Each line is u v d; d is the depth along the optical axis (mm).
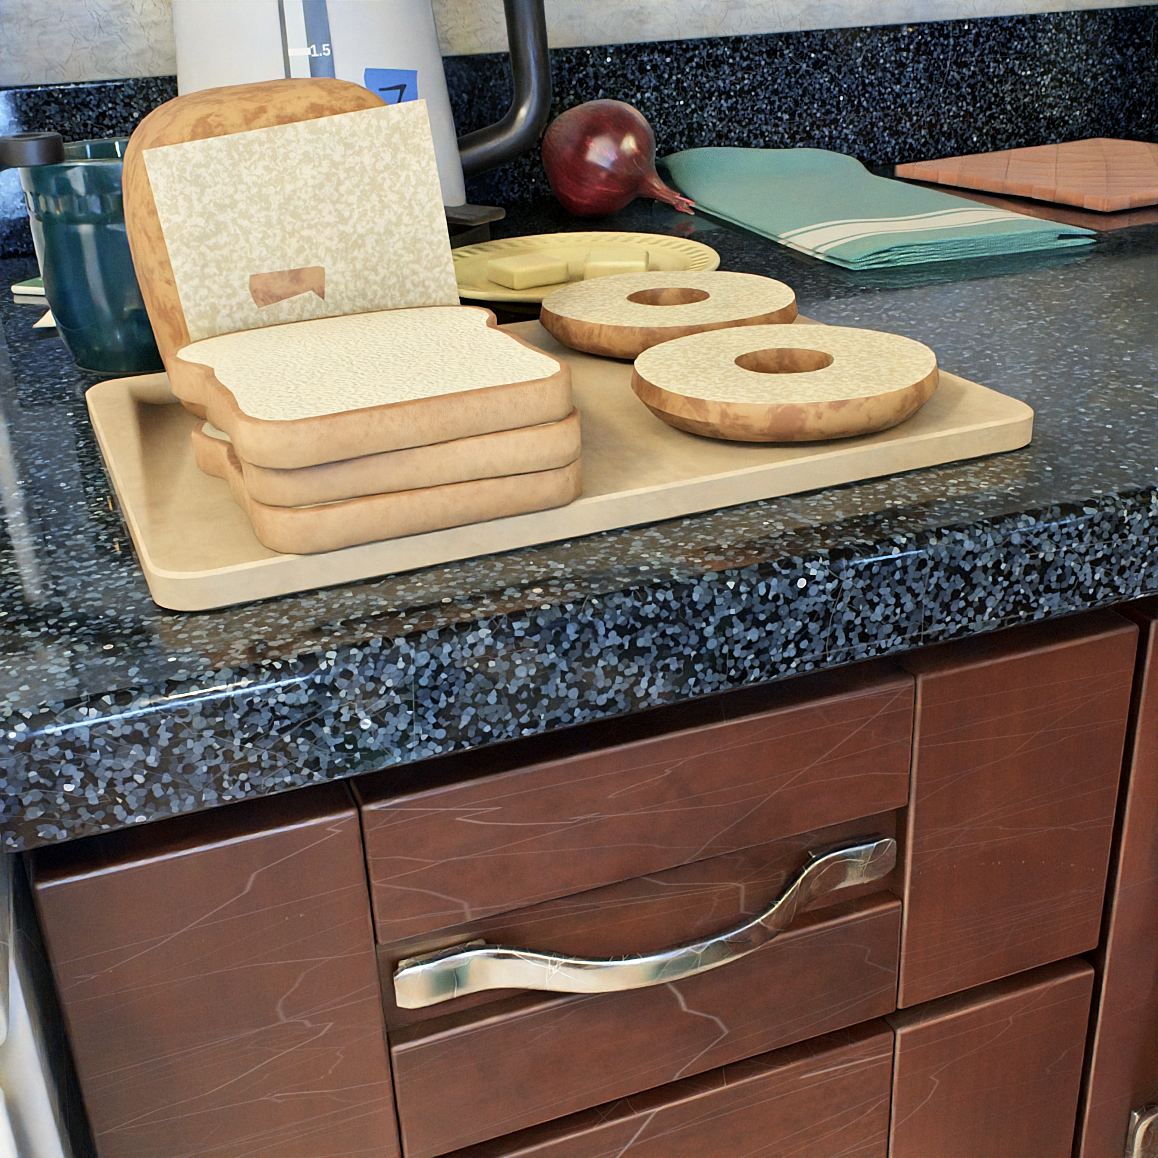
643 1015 489
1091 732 514
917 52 1063
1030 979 561
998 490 452
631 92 997
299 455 384
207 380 423
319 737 372
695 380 474
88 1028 413
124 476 464
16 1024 383
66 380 621
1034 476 462
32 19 868
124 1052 420
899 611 426
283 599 399
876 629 425
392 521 403
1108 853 543
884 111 1072
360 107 491
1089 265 740
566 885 456
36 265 864
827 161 1020
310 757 373
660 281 614
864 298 696
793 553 413
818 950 507
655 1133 513
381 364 430
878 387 457
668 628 398
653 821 458
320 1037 443
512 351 437
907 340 508
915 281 724
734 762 461
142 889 402
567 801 443
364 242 493
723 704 464
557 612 386
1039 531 433
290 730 368
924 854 508
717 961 460
